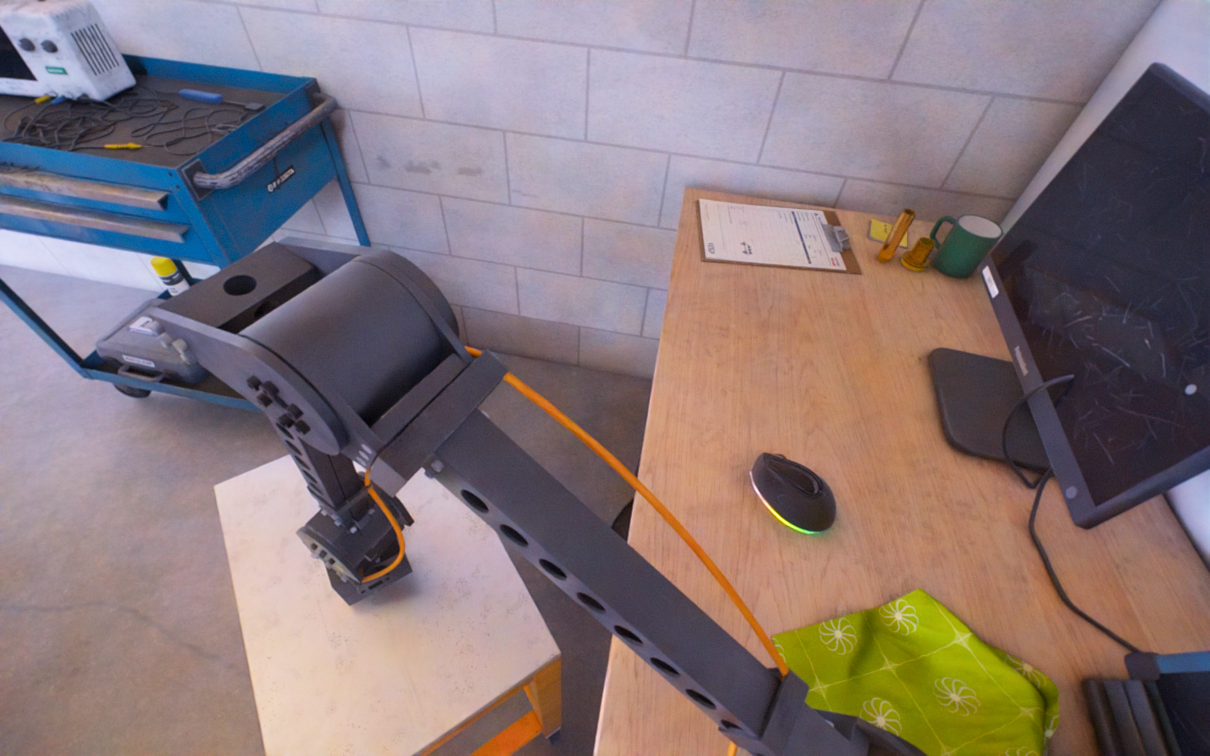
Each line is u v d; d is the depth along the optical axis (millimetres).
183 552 1354
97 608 1256
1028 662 571
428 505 759
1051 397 665
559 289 1600
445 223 1501
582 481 1547
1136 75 900
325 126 1266
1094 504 564
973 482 722
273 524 729
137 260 1890
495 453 262
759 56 1047
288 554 702
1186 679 495
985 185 1142
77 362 1532
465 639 643
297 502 753
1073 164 754
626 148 1238
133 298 1978
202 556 1350
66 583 1291
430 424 246
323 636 638
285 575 684
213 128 1108
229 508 742
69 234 1094
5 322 1865
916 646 572
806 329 915
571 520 267
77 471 1492
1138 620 607
